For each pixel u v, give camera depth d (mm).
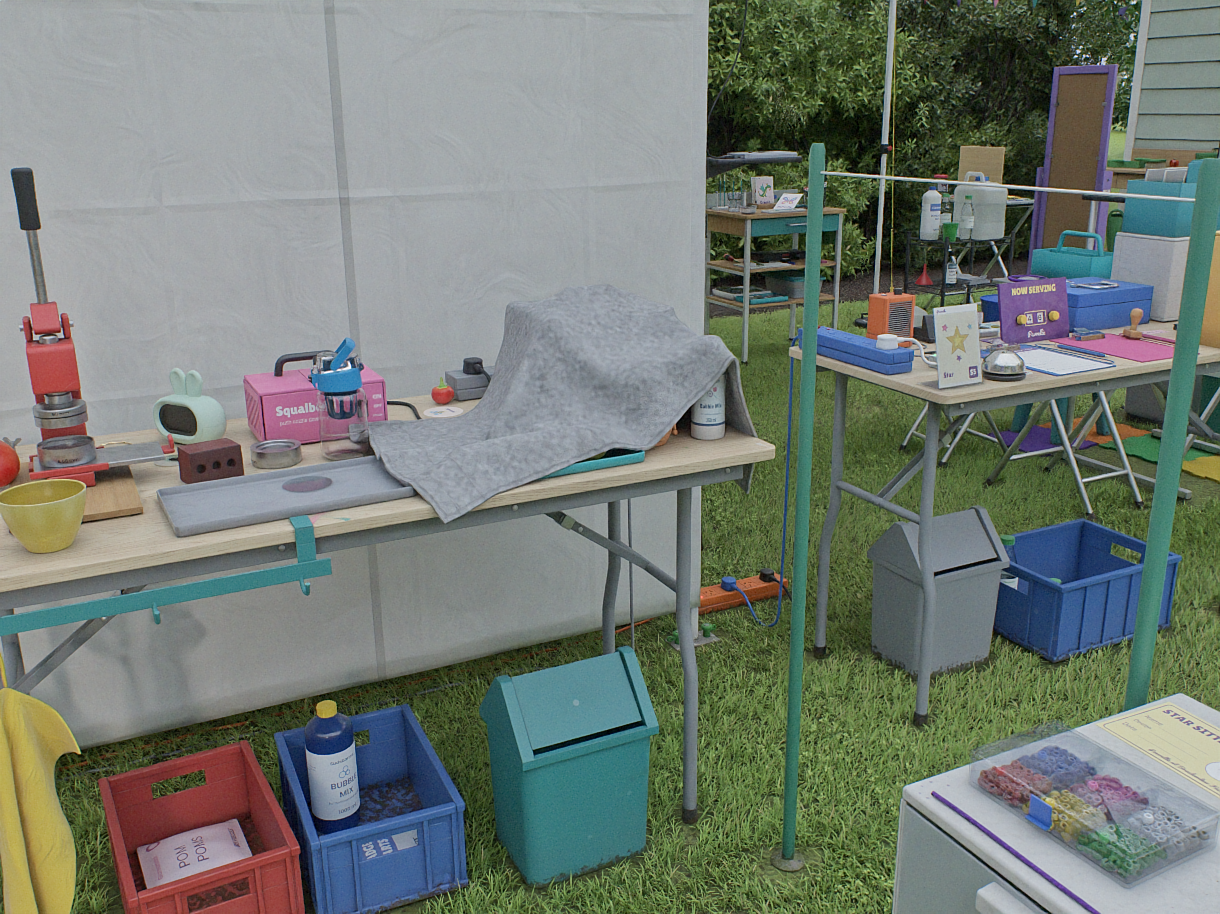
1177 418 1141
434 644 2430
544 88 2217
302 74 2011
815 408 4843
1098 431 4397
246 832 2039
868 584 3049
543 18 2179
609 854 1945
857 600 2982
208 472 1625
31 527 1355
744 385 5256
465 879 1895
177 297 2015
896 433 4413
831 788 2150
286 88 2005
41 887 1393
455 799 1861
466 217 2213
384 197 2132
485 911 1847
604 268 2377
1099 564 2949
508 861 1974
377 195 2125
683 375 1768
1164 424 1154
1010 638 2739
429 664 2437
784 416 4747
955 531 2563
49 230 1898
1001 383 2158
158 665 2175
